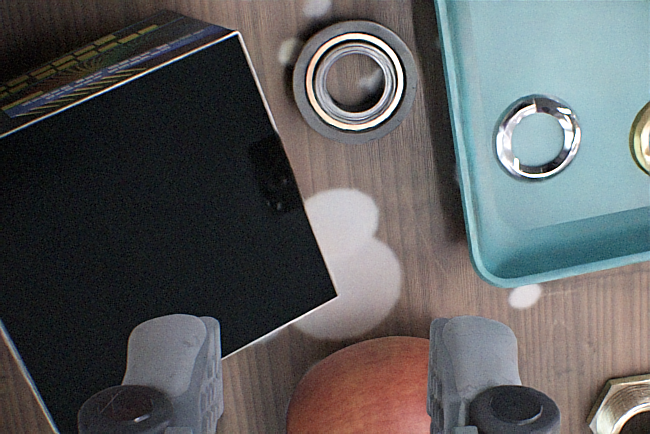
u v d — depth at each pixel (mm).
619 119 362
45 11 328
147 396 172
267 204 295
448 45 330
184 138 282
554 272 362
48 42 331
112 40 317
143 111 276
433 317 380
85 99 269
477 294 380
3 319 273
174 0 332
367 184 361
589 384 399
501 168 361
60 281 277
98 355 285
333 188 359
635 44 354
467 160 348
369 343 351
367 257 369
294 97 340
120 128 274
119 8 330
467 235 353
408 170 361
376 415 329
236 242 294
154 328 188
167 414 170
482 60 348
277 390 381
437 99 354
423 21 345
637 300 390
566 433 404
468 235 353
